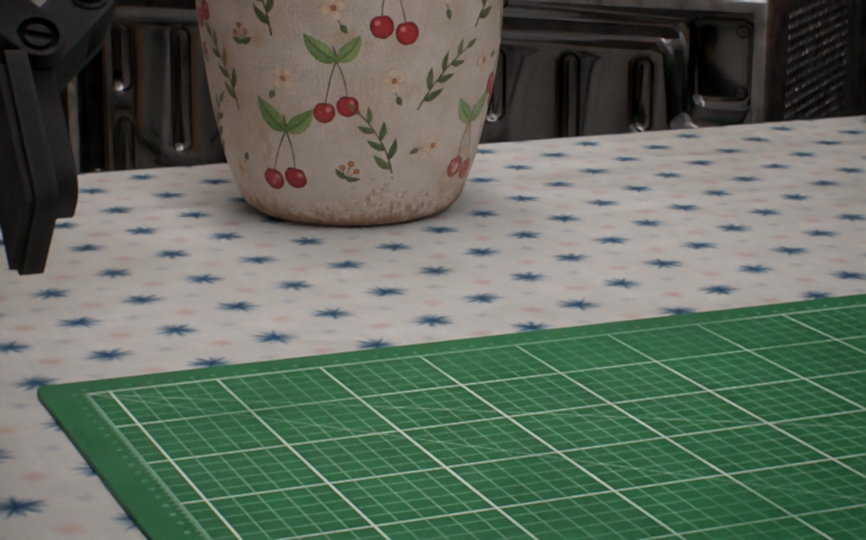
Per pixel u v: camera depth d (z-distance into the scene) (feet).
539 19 6.484
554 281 3.768
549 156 4.914
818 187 4.581
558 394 3.077
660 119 6.344
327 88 4.009
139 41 7.041
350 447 2.841
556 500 2.645
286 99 4.039
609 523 2.568
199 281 3.758
